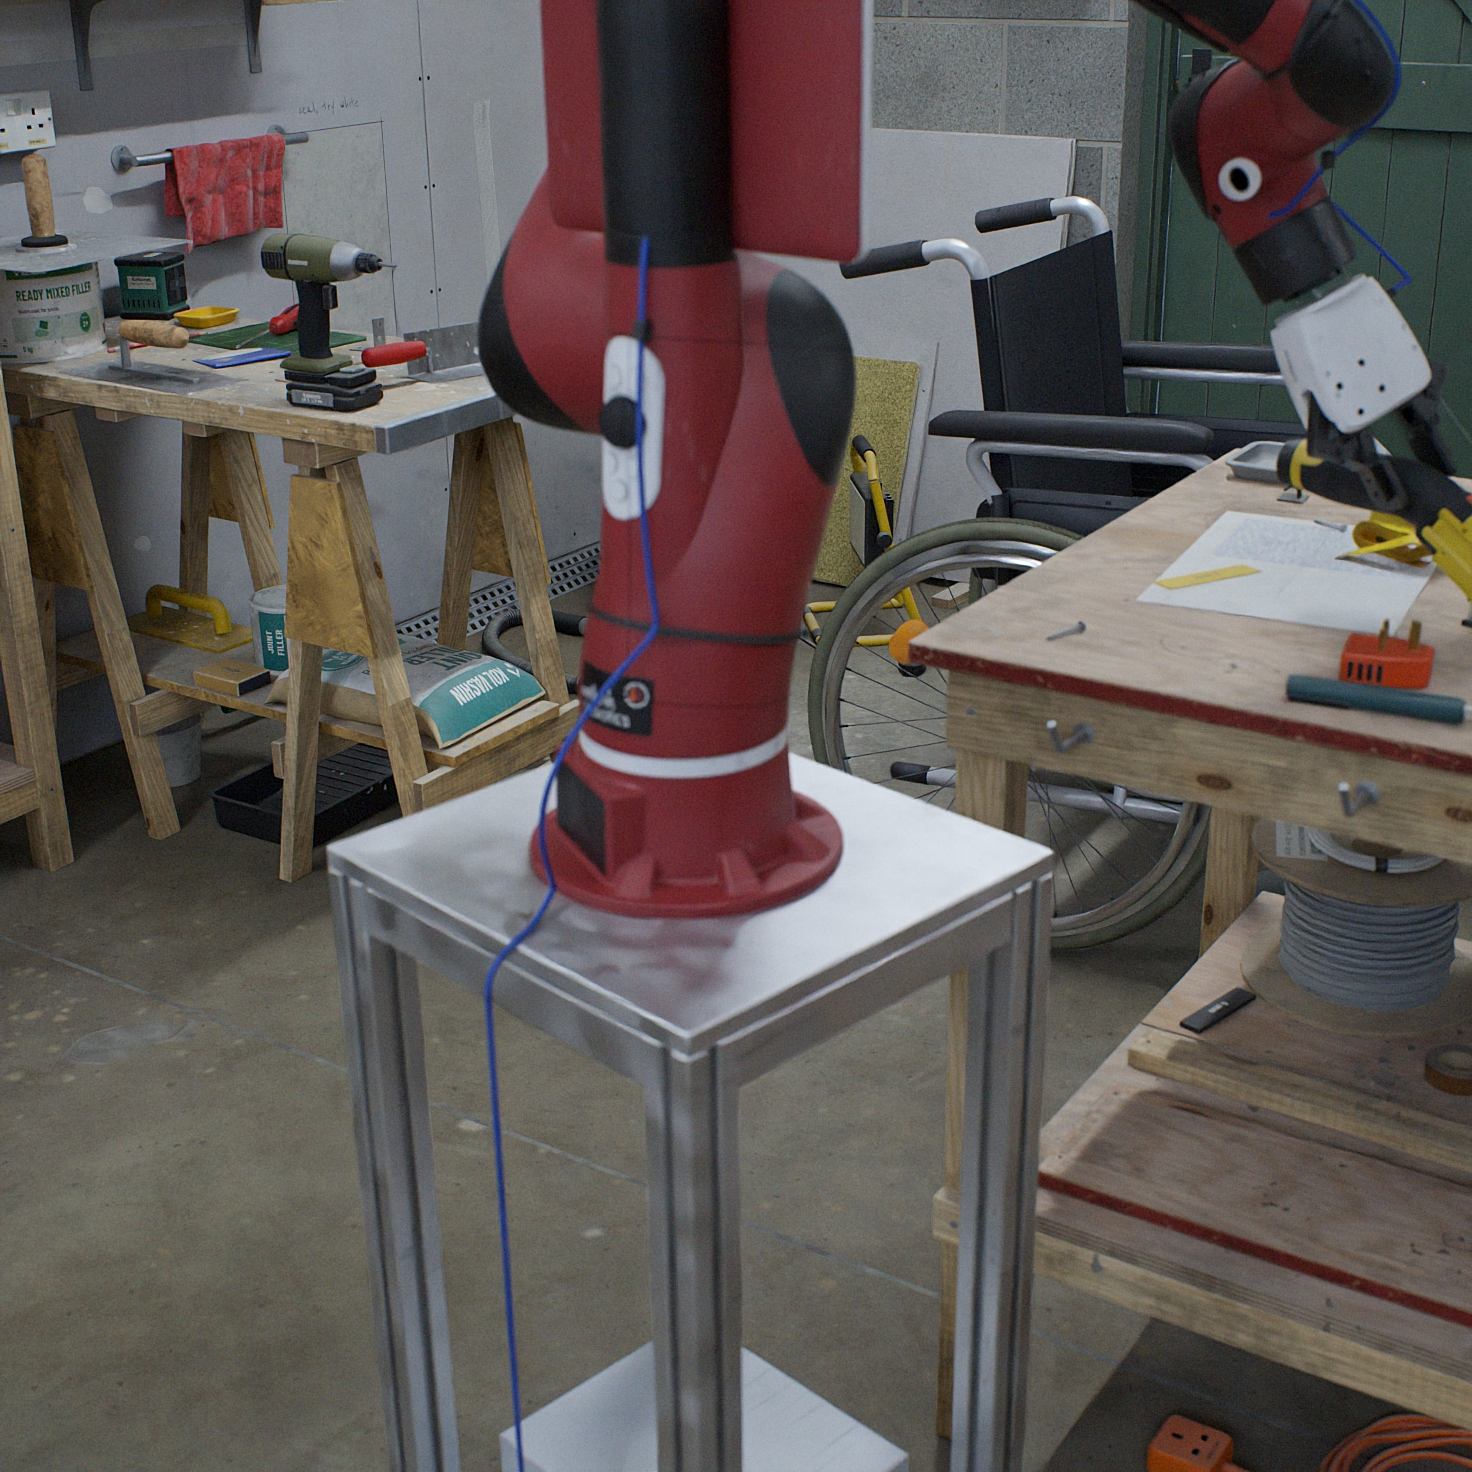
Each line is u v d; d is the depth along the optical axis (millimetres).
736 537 1242
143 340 2858
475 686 2963
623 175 1183
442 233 3998
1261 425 2945
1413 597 1705
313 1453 1922
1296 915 2085
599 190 1274
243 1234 2245
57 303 2987
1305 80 1420
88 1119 2463
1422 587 1729
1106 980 2744
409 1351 1518
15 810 3025
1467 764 1401
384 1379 1554
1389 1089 1927
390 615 2810
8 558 2921
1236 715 1486
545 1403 1983
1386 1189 1747
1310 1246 1675
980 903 1319
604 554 1271
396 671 2822
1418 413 1603
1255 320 4122
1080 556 1827
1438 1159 1813
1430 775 1430
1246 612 1675
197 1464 1910
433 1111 2470
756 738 1294
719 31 1157
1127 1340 2056
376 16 3733
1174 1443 1871
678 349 1207
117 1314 2118
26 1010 2711
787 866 1326
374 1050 1420
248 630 3357
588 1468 1546
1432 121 3787
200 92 3430
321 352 2682
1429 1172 1800
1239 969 2149
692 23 1145
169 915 2963
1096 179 4030
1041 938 1381
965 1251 1481
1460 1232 1689
